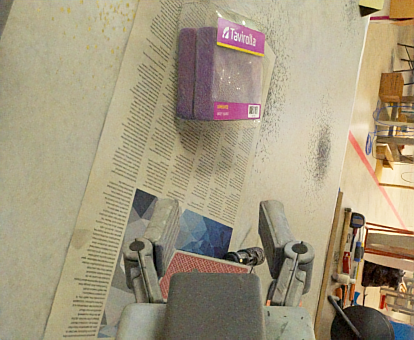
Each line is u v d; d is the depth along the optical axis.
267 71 0.665
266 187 0.711
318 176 0.934
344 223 2.128
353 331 1.923
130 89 0.416
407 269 5.878
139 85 0.426
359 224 2.210
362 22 1.106
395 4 3.380
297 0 0.739
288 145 0.772
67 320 0.379
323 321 2.013
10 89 0.314
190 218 0.527
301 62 0.783
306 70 0.808
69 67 0.355
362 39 1.124
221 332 0.143
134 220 0.441
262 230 0.267
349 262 2.203
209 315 0.149
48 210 0.352
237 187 0.622
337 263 2.038
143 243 0.236
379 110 6.230
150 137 0.448
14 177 0.324
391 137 6.209
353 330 1.924
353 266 2.420
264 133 0.683
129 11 0.406
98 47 0.379
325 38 0.880
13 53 0.313
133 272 0.229
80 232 0.382
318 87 0.875
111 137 0.401
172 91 0.471
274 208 0.262
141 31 0.420
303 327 0.172
